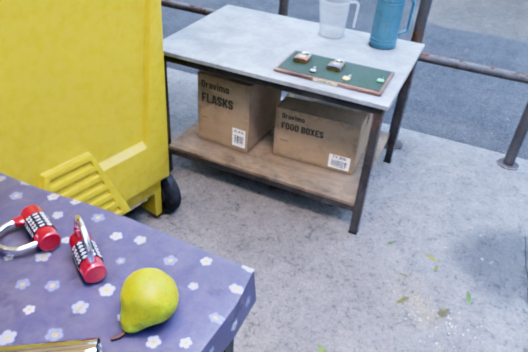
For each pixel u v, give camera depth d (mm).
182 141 2135
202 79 2001
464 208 2101
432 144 2506
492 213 2085
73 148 1440
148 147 1664
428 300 1685
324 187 1927
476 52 3566
